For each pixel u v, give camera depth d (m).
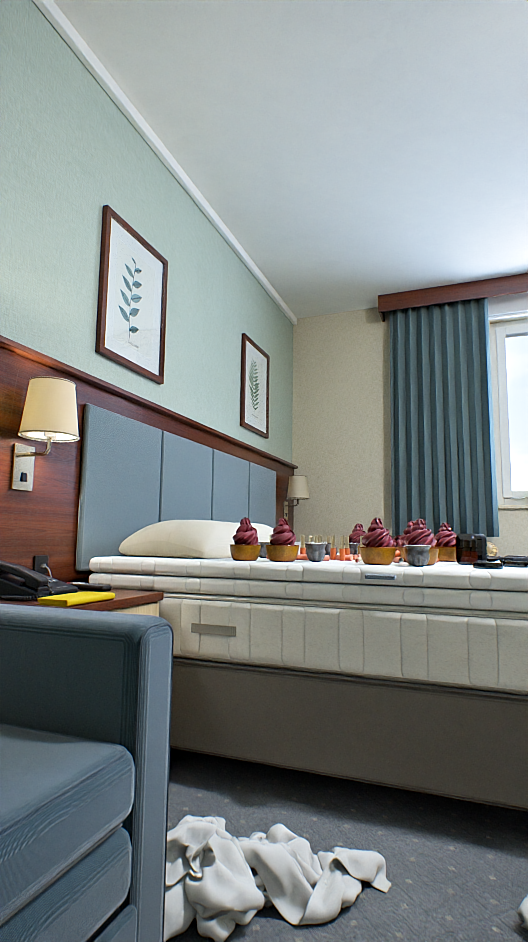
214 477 2.852
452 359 3.833
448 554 1.843
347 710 1.430
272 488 3.705
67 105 1.926
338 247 3.351
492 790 1.286
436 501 3.742
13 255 1.671
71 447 1.854
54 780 0.623
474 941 0.970
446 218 3.033
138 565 1.731
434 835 1.317
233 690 1.553
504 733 1.291
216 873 0.997
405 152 2.521
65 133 1.912
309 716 1.465
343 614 1.467
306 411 4.317
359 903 1.067
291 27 1.912
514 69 2.069
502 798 1.276
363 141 2.455
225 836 1.142
